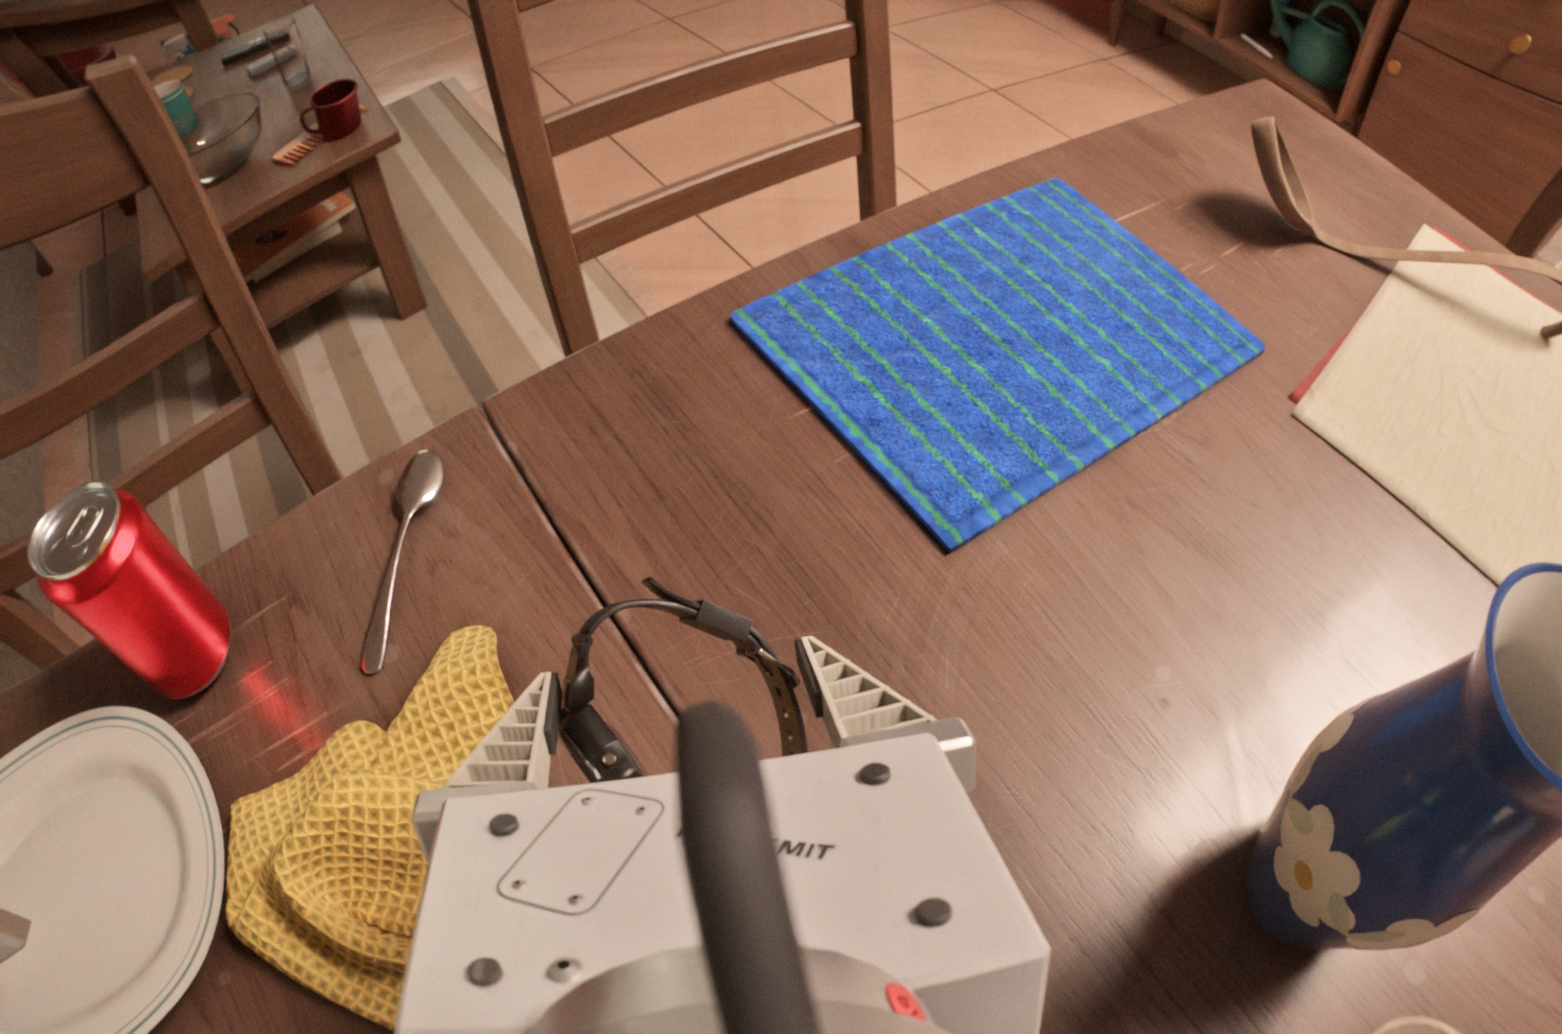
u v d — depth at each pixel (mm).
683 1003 111
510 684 433
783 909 56
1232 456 506
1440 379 546
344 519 489
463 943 143
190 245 613
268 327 1513
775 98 2110
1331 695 420
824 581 464
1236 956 350
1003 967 135
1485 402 535
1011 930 141
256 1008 334
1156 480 497
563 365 550
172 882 360
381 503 495
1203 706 421
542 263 845
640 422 523
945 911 144
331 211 1628
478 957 140
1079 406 520
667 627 451
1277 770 400
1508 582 217
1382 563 463
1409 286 602
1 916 219
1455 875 235
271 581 466
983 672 435
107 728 391
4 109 493
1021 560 469
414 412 1547
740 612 455
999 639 445
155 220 1276
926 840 165
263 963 346
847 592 460
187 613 391
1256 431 517
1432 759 235
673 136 2020
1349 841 267
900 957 138
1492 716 201
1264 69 1905
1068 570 465
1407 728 253
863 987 121
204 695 425
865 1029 105
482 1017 127
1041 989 139
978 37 2323
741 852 55
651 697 430
